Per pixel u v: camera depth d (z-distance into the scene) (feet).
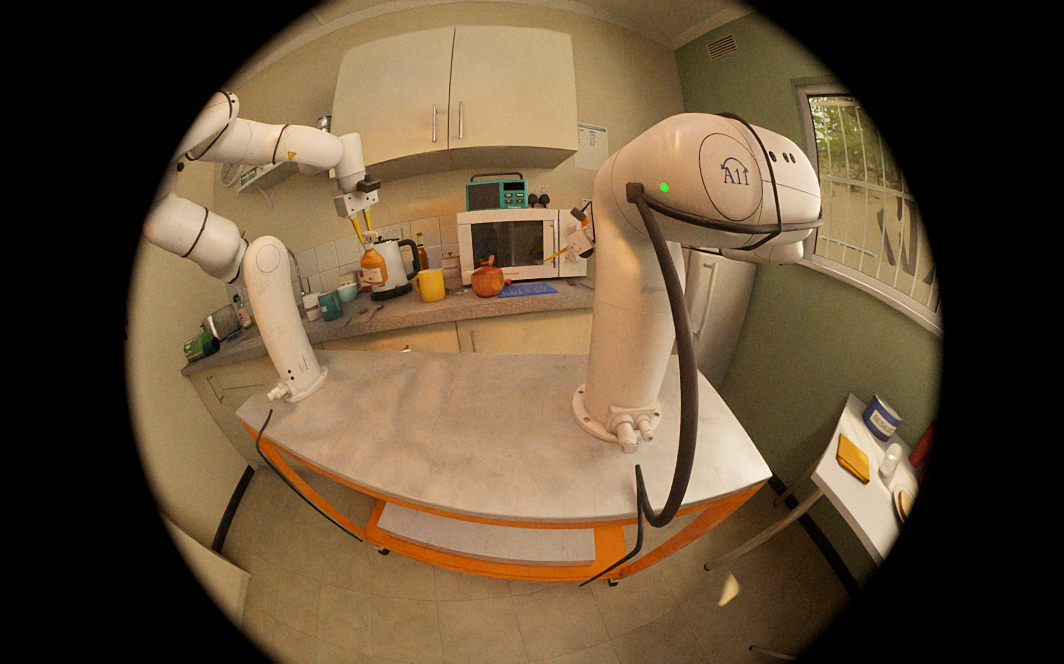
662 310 0.615
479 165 2.824
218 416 1.586
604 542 1.972
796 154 0.178
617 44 1.760
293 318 0.916
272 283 0.723
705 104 2.161
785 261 0.681
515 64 1.470
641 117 2.829
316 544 1.774
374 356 1.459
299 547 1.571
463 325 2.228
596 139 3.027
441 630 1.262
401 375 1.253
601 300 0.716
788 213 0.257
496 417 0.977
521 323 2.362
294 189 2.058
